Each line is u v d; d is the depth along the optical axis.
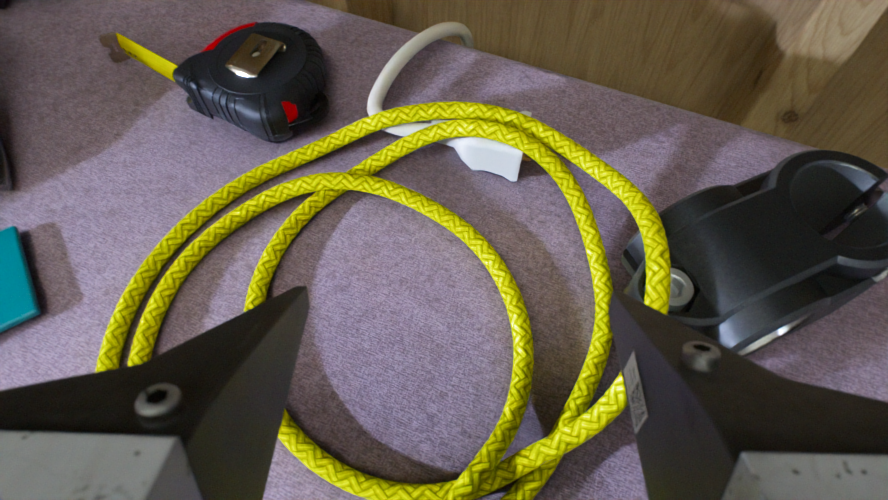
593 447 0.230
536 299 0.263
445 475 0.226
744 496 0.070
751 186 0.234
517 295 0.255
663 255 0.205
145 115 0.324
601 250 0.264
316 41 0.320
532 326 0.257
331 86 0.333
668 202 0.290
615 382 0.203
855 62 0.470
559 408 0.238
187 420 0.079
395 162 0.304
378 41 0.352
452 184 0.297
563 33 0.563
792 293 0.200
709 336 0.210
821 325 0.255
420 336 0.255
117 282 0.270
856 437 0.075
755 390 0.086
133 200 0.294
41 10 0.371
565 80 0.333
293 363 0.123
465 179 0.298
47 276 0.272
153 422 0.077
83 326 0.259
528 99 0.326
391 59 0.312
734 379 0.089
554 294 0.265
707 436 0.080
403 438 0.233
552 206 0.289
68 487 0.066
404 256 0.276
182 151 0.310
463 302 0.263
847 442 0.075
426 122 0.318
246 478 0.096
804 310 0.197
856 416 0.079
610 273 0.270
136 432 0.077
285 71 0.301
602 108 0.322
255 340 0.103
